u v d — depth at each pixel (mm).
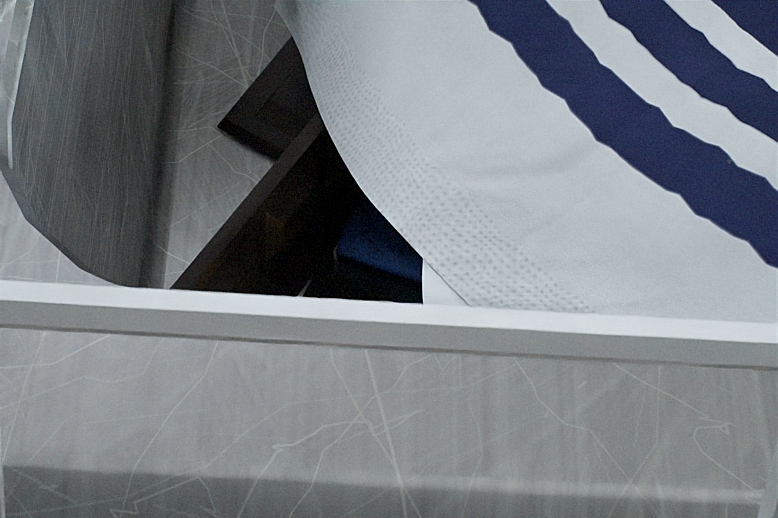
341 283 640
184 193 660
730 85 527
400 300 630
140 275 630
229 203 659
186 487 365
